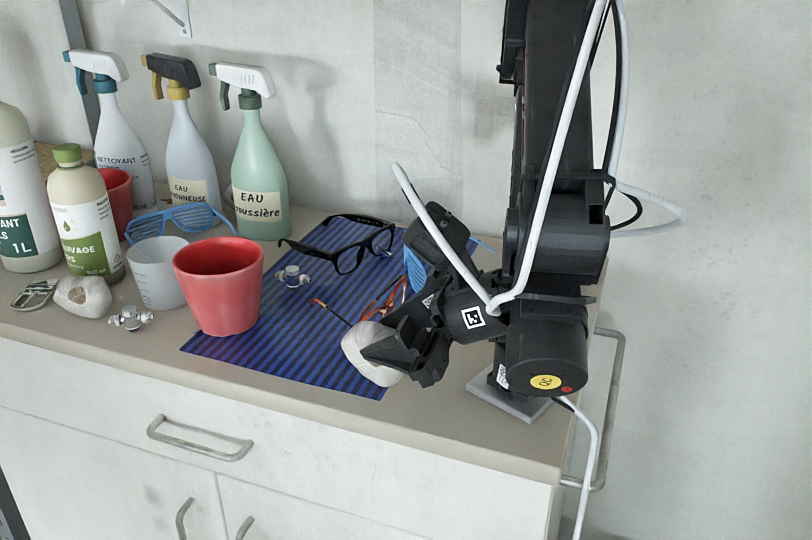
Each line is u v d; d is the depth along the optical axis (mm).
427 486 744
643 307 1062
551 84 536
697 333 1051
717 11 838
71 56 1023
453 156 1053
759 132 886
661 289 1037
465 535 761
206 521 935
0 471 1160
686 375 1093
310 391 743
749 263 972
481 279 571
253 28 1069
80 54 1019
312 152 1140
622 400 1158
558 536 1367
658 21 866
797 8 808
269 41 1070
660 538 1275
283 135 1144
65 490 1033
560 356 484
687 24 856
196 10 1090
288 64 1078
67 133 1314
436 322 585
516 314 527
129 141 1076
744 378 1059
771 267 963
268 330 844
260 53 1086
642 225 1000
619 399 1159
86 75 1185
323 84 1073
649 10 863
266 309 886
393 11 978
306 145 1138
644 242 1011
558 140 438
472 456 678
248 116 980
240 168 1010
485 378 750
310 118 1110
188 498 920
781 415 1067
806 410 1048
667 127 923
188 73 983
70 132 1310
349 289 932
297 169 1167
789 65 838
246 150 998
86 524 1061
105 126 1067
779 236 939
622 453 1212
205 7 1081
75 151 853
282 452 805
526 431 690
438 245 547
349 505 808
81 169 866
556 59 548
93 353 818
